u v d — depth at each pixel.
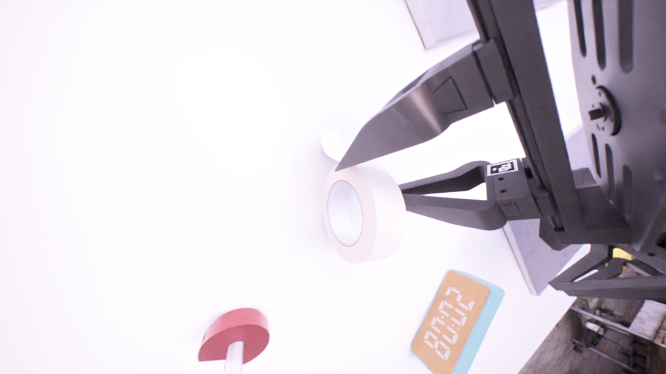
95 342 0.140
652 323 2.286
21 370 0.127
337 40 0.172
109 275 0.137
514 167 0.098
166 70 0.131
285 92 0.162
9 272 0.118
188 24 0.132
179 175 0.143
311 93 0.171
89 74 0.118
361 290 0.231
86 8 0.113
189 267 0.156
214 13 0.136
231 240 0.165
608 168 0.081
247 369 0.190
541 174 0.075
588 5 0.051
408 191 0.132
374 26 0.183
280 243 0.182
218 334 0.146
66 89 0.115
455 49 0.227
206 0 0.133
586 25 0.056
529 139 0.066
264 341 0.162
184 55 0.133
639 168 0.057
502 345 0.408
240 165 0.158
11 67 0.106
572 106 0.359
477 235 0.306
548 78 0.050
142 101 0.129
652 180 0.053
